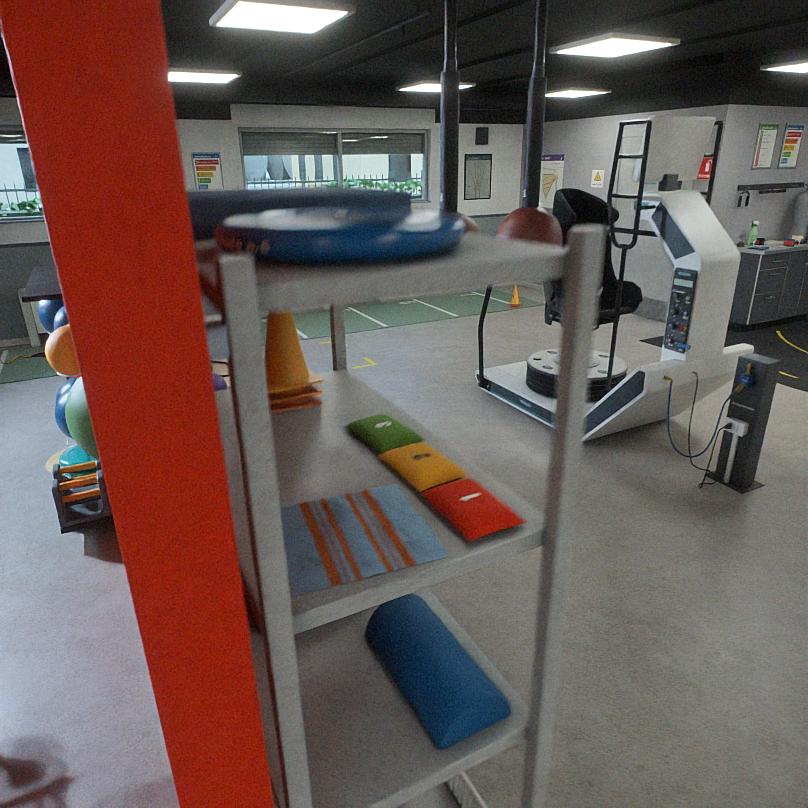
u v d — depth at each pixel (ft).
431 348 20.664
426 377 17.884
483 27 15.302
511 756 6.457
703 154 11.991
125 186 1.453
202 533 1.846
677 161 11.767
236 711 2.132
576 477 2.720
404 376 17.999
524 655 7.773
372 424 3.853
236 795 2.263
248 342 1.819
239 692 2.111
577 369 2.500
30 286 9.397
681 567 9.395
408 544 2.784
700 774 6.236
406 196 3.440
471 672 3.443
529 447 13.410
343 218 2.434
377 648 3.857
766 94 20.209
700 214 11.593
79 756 6.536
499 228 9.669
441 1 12.761
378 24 14.779
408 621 3.820
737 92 19.572
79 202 1.420
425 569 2.617
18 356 20.367
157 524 1.770
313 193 3.300
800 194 21.700
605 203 14.144
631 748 6.523
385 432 3.735
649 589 8.926
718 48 18.793
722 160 20.264
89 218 1.440
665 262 22.834
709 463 11.390
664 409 13.391
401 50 17.497
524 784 3.521
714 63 19.732
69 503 10.494
